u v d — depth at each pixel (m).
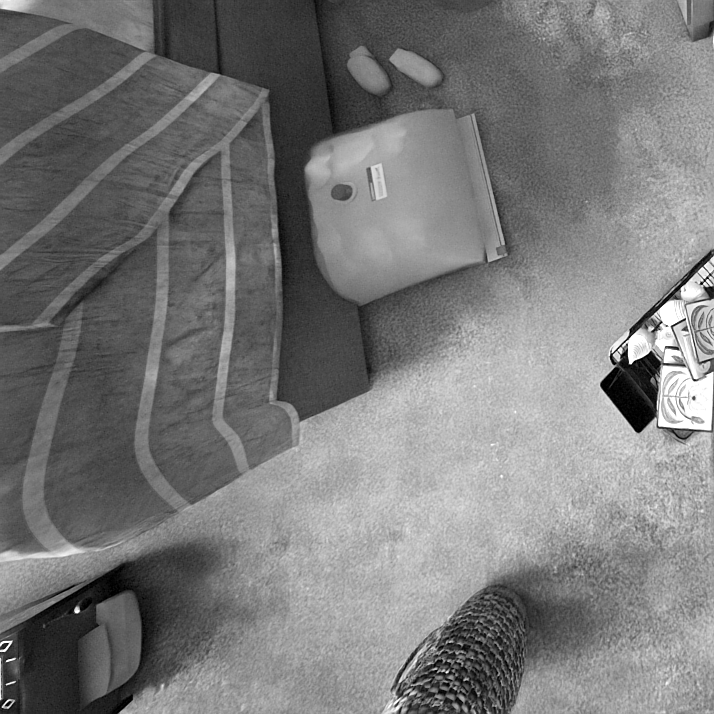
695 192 1.133
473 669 0.750
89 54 0.683
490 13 1.300
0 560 0.496
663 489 0.982
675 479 0.984
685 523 0.963
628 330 1.028
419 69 1.195
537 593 0.952
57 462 0.534
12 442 0.514
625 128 1.187
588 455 1.008
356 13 1.332
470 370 1.069
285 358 0.857
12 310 0.534
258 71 1.017
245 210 0.845
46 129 0.614
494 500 1.000
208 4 0.947
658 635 0.920
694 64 1.216
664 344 0.891
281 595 0.985
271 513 1.025
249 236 0.836
